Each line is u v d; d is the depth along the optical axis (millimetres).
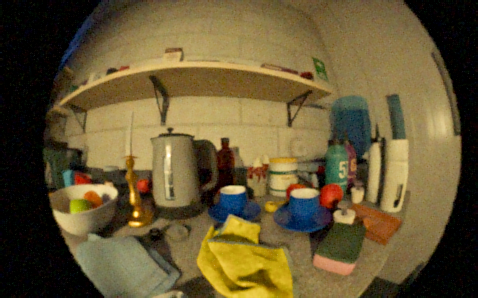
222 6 598
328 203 263
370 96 637
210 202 399
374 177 256
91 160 321
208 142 384
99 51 256
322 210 269
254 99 650
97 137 348
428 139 216
